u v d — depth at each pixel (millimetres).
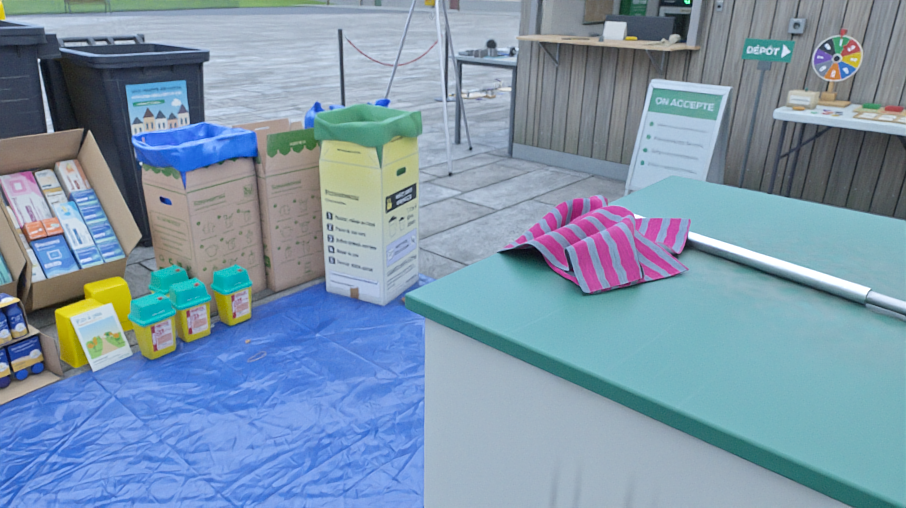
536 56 5032
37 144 2535
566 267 470
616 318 406
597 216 493
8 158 2516
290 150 2785
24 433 1977
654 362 358
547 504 409
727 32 4069
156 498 1739
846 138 3798
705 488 328
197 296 2463
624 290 445
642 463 350
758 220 592
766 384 340
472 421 435
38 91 2937
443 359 437
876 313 420
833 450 291
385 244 2735
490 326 393
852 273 481
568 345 374
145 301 2330
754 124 3931
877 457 287
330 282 2925
